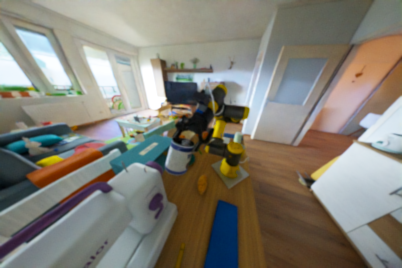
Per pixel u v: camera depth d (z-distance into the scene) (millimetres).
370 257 688
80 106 2483
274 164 1647
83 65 2464
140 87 4155
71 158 794
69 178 415
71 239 143
